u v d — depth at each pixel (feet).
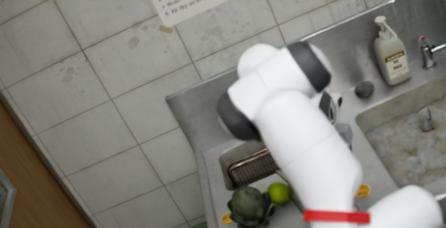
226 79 6.118
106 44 5.773
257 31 5.998
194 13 5.773
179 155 6.568
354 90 6.220
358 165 2.908
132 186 6.666
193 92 6.124
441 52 6.320
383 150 5.735
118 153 6.417
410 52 6.348
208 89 6.138
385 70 6.051
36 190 5.821
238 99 3.203
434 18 6.190
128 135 6.328
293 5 5.925
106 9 5.595
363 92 6.106
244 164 6.451
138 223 6.947
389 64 5.991
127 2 5.601
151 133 6.366
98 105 6.087
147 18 5.720
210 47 5.994
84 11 5.561
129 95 6.096
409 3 6.049
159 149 6.484
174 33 5.849
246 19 5.912
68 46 5.706
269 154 6.483
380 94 6.120
